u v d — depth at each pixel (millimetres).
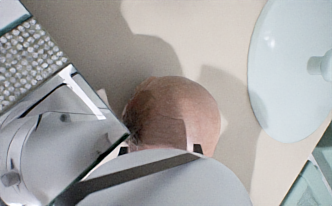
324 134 444
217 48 238
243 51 256
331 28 317
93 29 178
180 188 73
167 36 209
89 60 180
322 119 343
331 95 344
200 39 226
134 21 192
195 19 220
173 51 214
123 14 187
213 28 232
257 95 267
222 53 242
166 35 208
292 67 284
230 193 78
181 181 77
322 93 328
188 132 144
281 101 286
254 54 256
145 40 199
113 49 187
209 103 155
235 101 261
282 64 276
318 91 321
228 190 80
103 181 60
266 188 314
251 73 259
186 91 151
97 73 184
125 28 189
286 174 332
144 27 197
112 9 182
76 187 56
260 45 257
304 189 436
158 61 208
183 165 85
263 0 259
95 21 177
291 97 293
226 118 258
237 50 251
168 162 80
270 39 262
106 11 180
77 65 176
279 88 280
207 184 78
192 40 222
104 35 182
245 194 86
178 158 86
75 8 169
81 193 54
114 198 72
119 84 194
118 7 184
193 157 89
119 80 194
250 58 257
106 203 71
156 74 209
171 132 143
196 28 222
